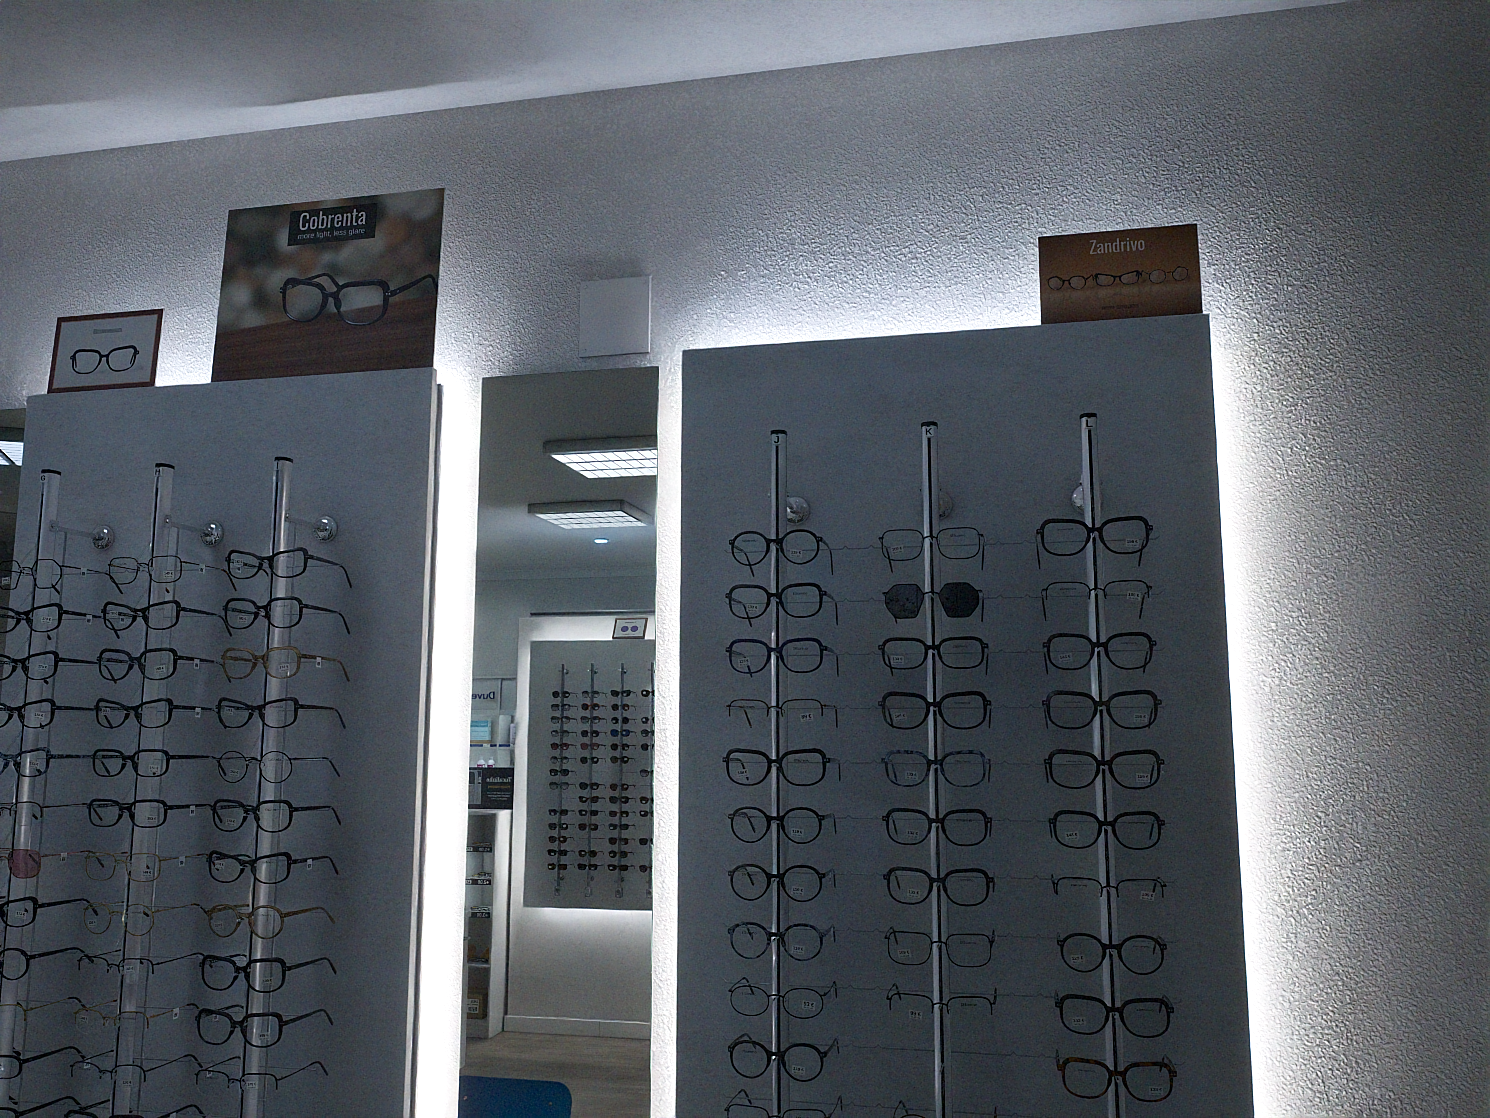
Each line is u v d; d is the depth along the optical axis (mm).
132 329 2230
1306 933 1740
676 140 2131
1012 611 1804
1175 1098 1665
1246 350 1872
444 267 2195
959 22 1969
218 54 2062
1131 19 1960
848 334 2013
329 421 2099
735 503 1920
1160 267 1840
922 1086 1738
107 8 1932
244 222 2222
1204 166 1925
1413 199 1850
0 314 2395
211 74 2125
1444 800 1726
